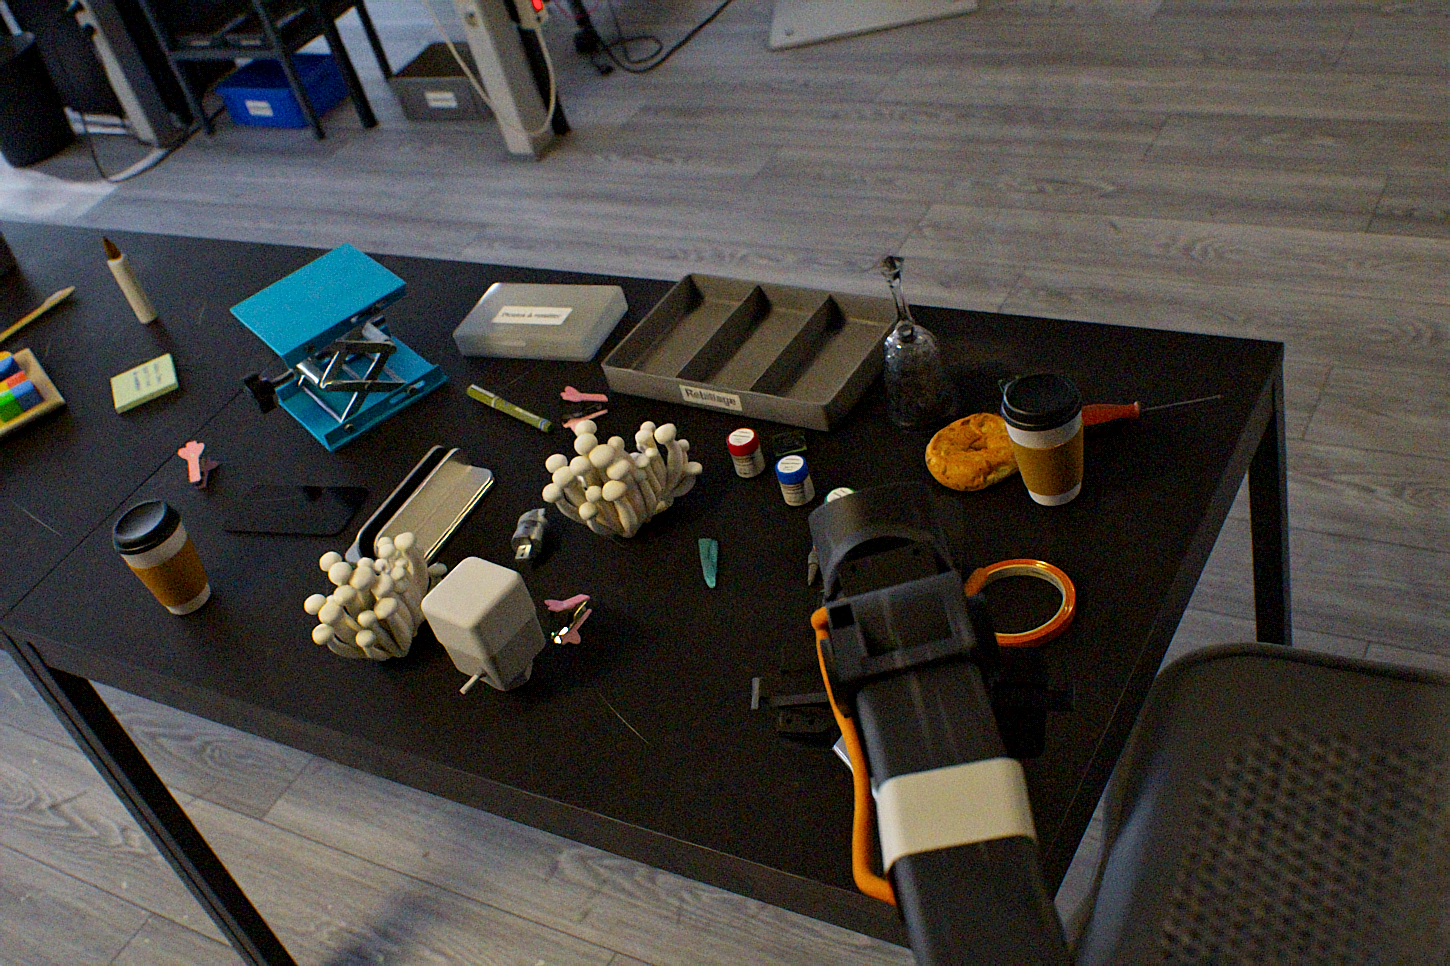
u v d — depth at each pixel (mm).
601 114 3912
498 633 1289
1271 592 1619
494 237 3570
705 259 3268
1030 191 3156
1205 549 1335
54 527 1731
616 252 3381
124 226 4142
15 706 2733
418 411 1720
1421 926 1281
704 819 1199
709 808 1205
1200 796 1420
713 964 1989
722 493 1485
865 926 1145
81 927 2302
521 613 1305
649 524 1477
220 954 2199
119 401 1888
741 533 1435
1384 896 1310
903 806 599
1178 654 2175
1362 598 2165
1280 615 1634
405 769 1360
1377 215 2812
